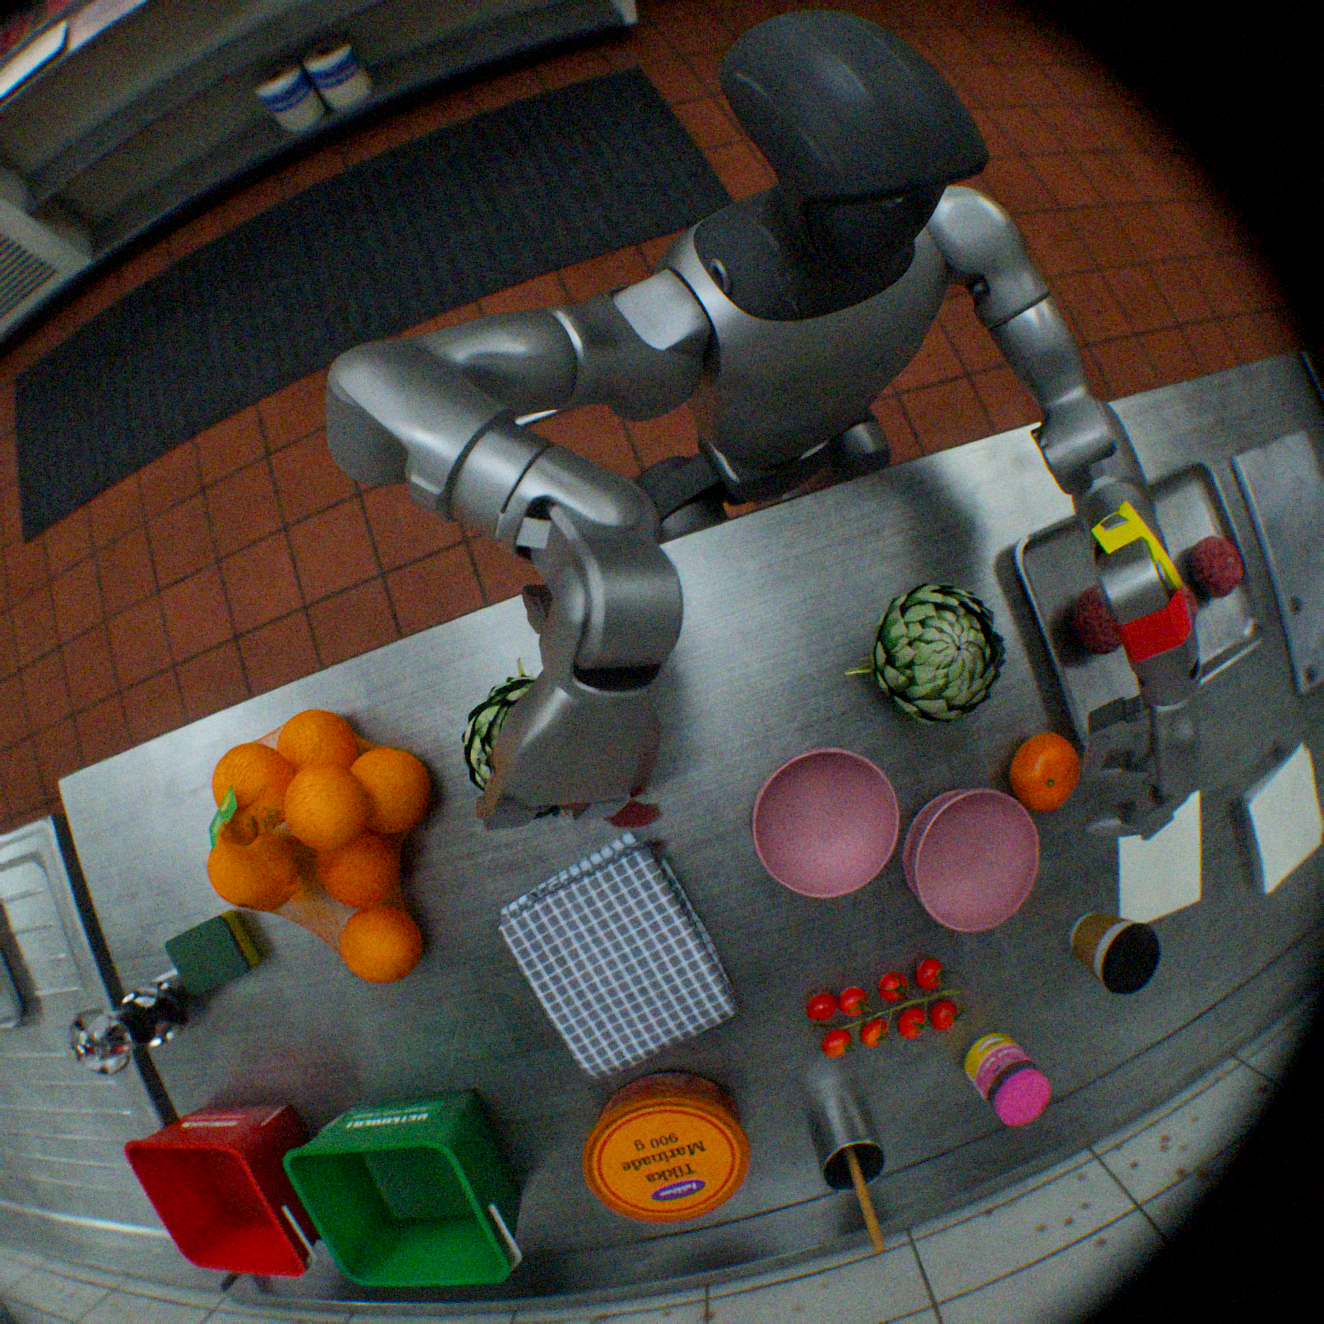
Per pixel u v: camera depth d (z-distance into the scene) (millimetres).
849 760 589
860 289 409
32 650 1874
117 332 1863
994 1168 507
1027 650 586
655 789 648
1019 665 588
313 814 556
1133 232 1309
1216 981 515
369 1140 568
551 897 603
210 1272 693
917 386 1448
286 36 1275
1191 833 537
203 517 1763
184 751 739
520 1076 661
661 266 452
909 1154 582
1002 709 590
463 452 349
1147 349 1315
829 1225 544
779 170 291
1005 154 1389
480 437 353
